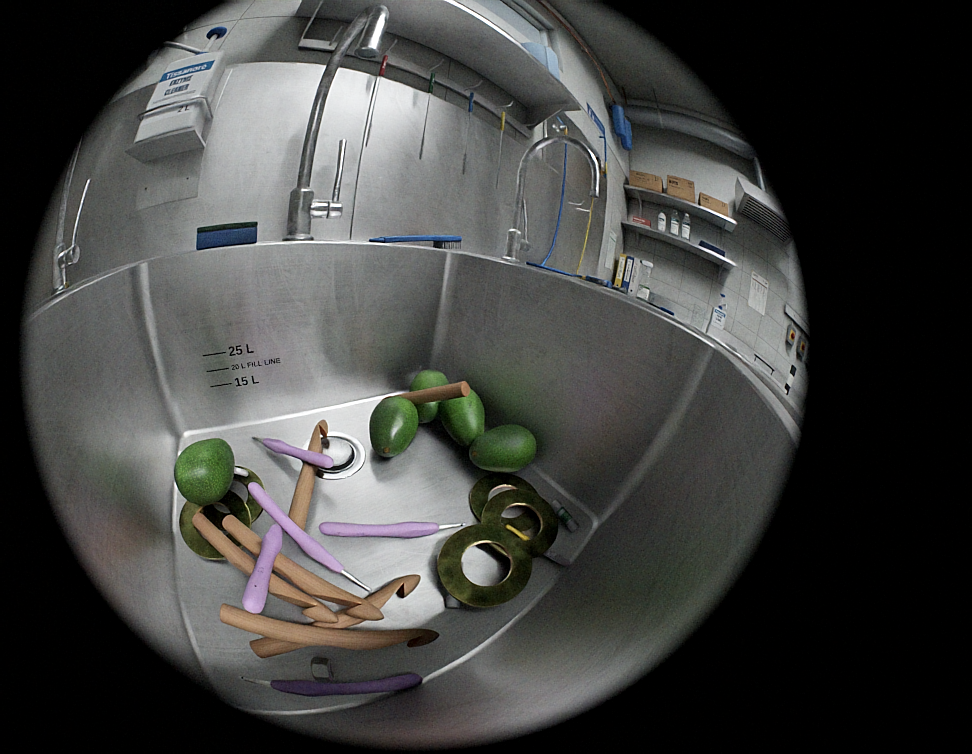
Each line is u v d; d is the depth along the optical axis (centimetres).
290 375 35.4
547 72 31.2
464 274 41.9
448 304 45.7
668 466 12.1
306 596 12.5
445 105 43.3
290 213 34.0
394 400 34.7
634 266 131.3
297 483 24.4
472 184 58.3
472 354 42.5
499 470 29.6
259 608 7.5
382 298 39.3
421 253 39.8
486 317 39.1
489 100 48.7
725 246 66.2
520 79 39.3
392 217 51.8
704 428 8.2
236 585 12.3
